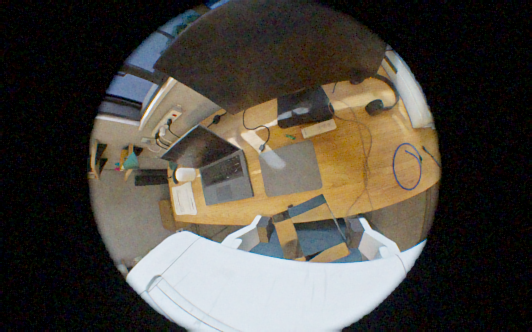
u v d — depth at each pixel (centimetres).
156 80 31.1
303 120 41.0
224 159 55.0
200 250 5.7
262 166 48.4
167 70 16.5
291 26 12.5
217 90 28.2
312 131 39.3
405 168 26.7
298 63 22.1
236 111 40.6
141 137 58.4
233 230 146.1
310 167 41.0
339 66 21.8
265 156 48.0
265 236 8.9
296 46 17.3
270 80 27.6
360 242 6.2
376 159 32.0
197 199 65.7
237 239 7.5
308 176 41.2
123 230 74.6
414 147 24.0
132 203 97.6
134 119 43.4
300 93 40.4
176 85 35.8
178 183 74.9
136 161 48.7
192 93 43.6
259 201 49.2
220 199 55.8
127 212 87.8
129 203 93.6
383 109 26.3
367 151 33.3
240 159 51.3
